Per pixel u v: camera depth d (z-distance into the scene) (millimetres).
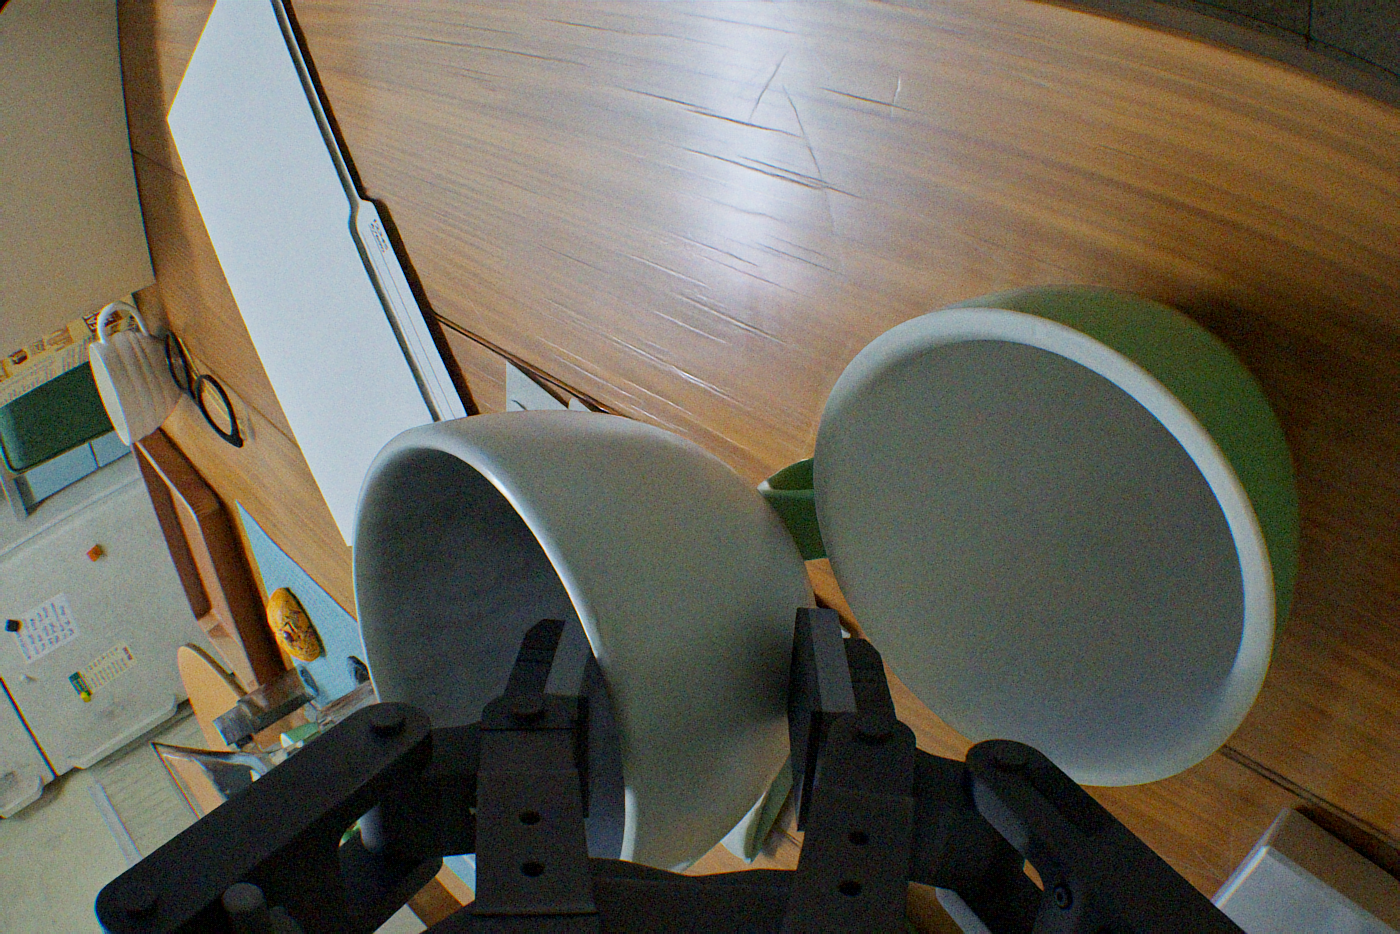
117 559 2501
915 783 142
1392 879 206
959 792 141
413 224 411
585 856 109
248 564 905
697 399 330
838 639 173
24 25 537
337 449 575
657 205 303
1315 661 210
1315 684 212
